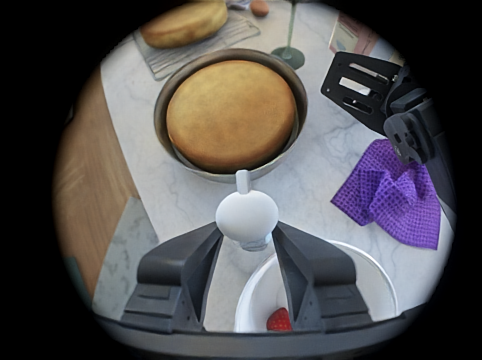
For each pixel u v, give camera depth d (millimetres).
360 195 271
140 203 434
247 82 278
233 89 275
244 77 281
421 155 76
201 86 281
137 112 331
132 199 437
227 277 260
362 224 267
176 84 299
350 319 56
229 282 258
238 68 288
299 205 280
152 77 350
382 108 148
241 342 51
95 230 1202
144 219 425
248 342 51
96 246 1176
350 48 303
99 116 1431
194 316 80
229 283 258
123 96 343
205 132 260
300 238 96
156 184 295
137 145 314
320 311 59
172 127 268
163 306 58
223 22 345
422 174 260
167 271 66
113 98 343
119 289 389
